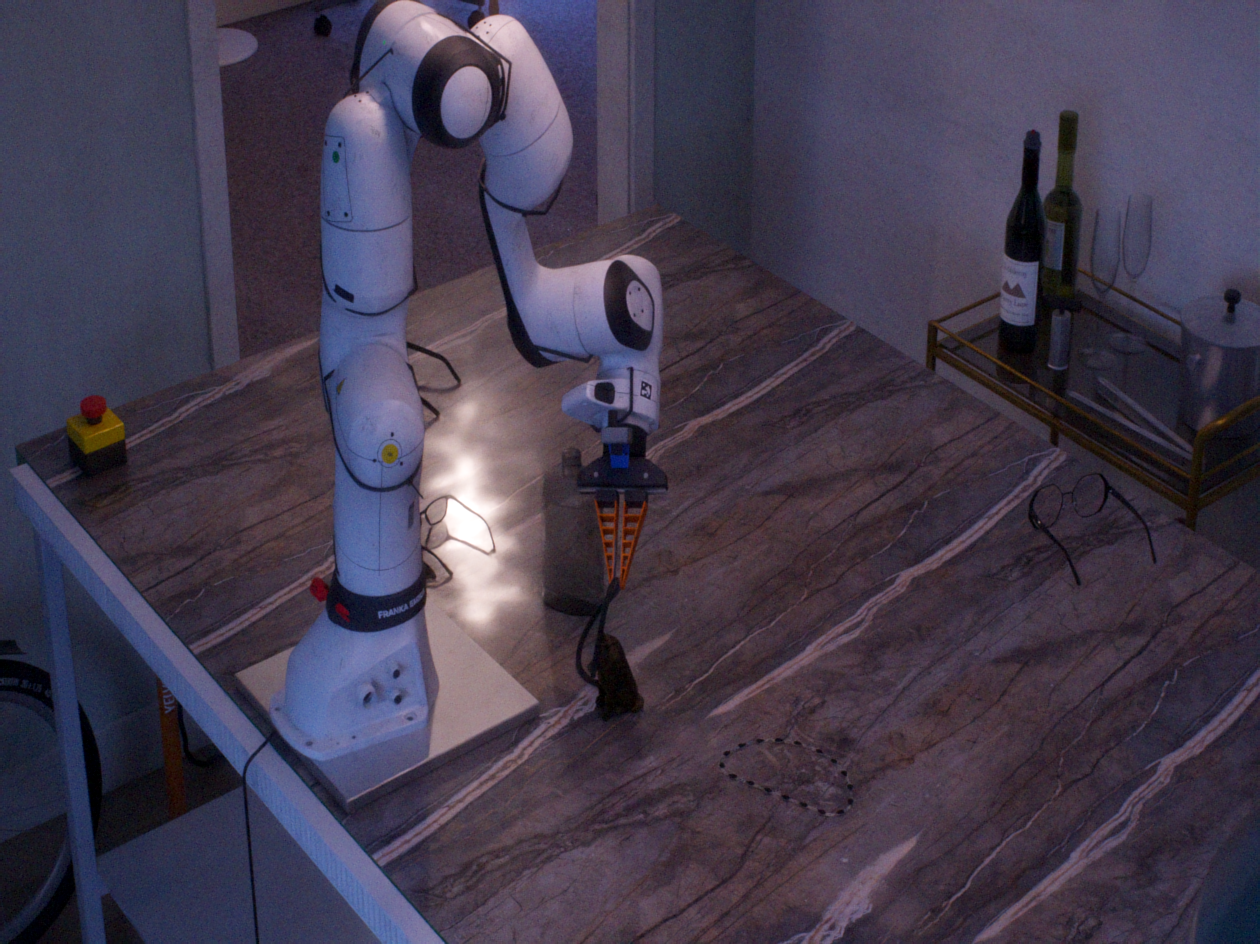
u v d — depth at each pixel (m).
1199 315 3.512
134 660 4.112
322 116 6.852
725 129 4.676
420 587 2.688
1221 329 3.472
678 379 3.460
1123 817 2.586
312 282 5.906
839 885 2.491
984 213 4.192
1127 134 3.843
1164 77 3.743
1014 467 3.242
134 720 4.134
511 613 2.934
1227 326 3.475
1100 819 2.584
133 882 3.555
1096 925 2.434
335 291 2.518
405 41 2.463
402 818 2.588
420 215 6.253
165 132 3.821
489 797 2.620
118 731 4.118
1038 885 2.489
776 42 4.596
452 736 2.687
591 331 2.738
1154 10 3.727
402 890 2.484
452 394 3.421
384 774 2.626
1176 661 2.842
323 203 2.497
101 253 3.811
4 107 3.611
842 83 4.450
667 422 3.350
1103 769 2.661
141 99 3.771
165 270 3.904
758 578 3.003
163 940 3.444
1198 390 3.507
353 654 2.658
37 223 3.714
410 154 2.517
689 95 4.582
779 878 2.502
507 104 2.537
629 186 4.551
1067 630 2.901
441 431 3.327
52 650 3.400
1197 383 3.504
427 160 6.570
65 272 3.777
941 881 2.496
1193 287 3.796
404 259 2.522
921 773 2.656
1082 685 2.801
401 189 2.489
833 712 2.756
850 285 4.575
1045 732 2.721
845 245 4.559
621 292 2.729
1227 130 3.654
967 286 4.278
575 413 2.796
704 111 4.622
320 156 6.597
